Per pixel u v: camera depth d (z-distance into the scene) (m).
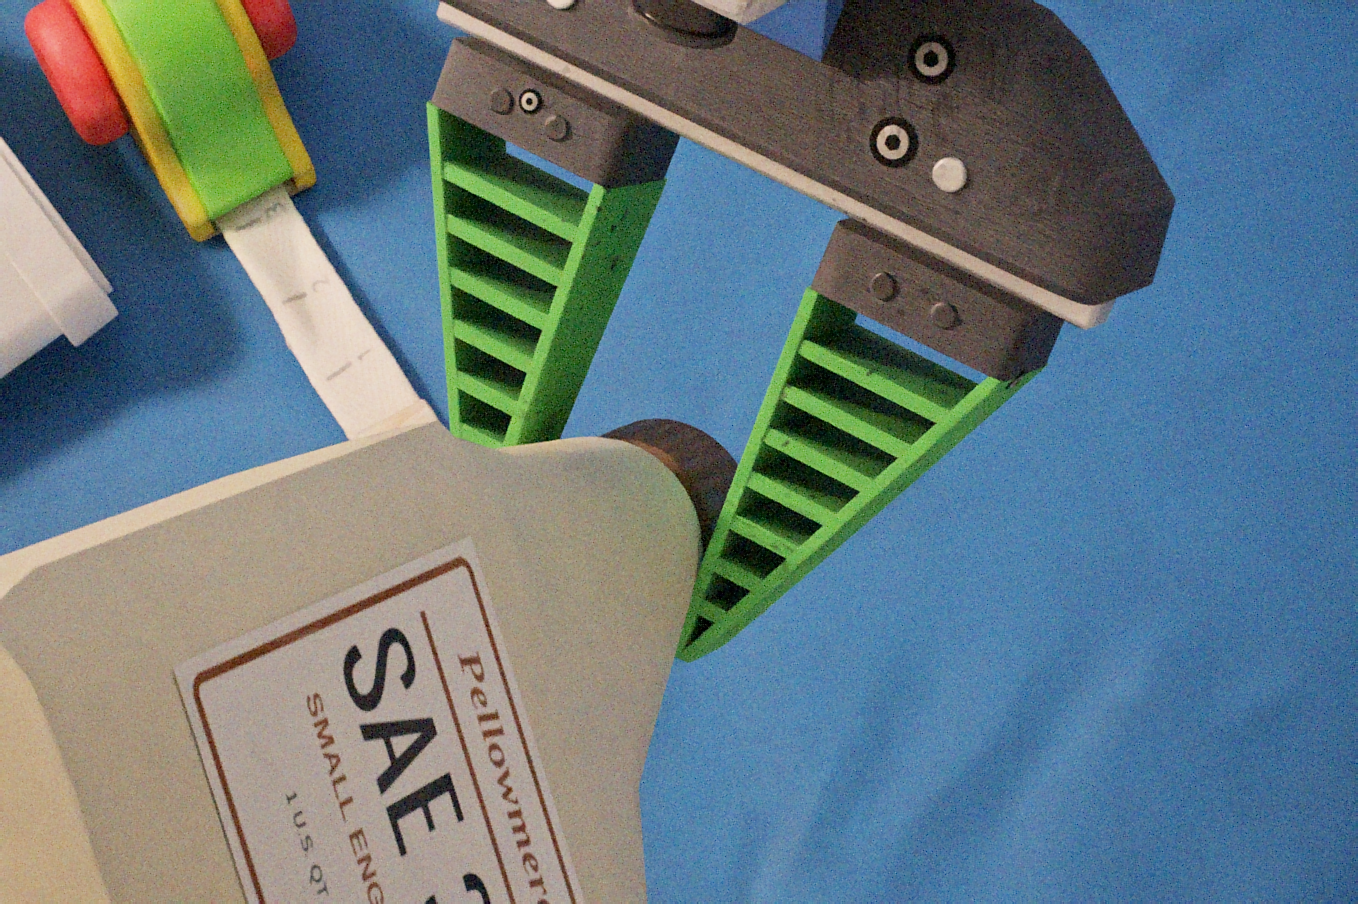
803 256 0.878
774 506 0.583
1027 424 0.855
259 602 0.439
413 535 0.477
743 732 0.827
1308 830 0.809
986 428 0.856
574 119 0.569
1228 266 0.870
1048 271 0.533
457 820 0.467
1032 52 0.534
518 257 0.578
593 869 0.498
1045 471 0.850
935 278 0.547
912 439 0.559
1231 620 0.832
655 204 0.592
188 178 0.874
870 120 0.541
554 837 0.490
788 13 0.532
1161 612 0.833
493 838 0.475
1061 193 0.530
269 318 0.880
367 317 0.878
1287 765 0.816
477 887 0.468
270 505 0.453
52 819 0.399
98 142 0.873
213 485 0.492
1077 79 0.546
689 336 0.871
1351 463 0.846
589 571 0.536
